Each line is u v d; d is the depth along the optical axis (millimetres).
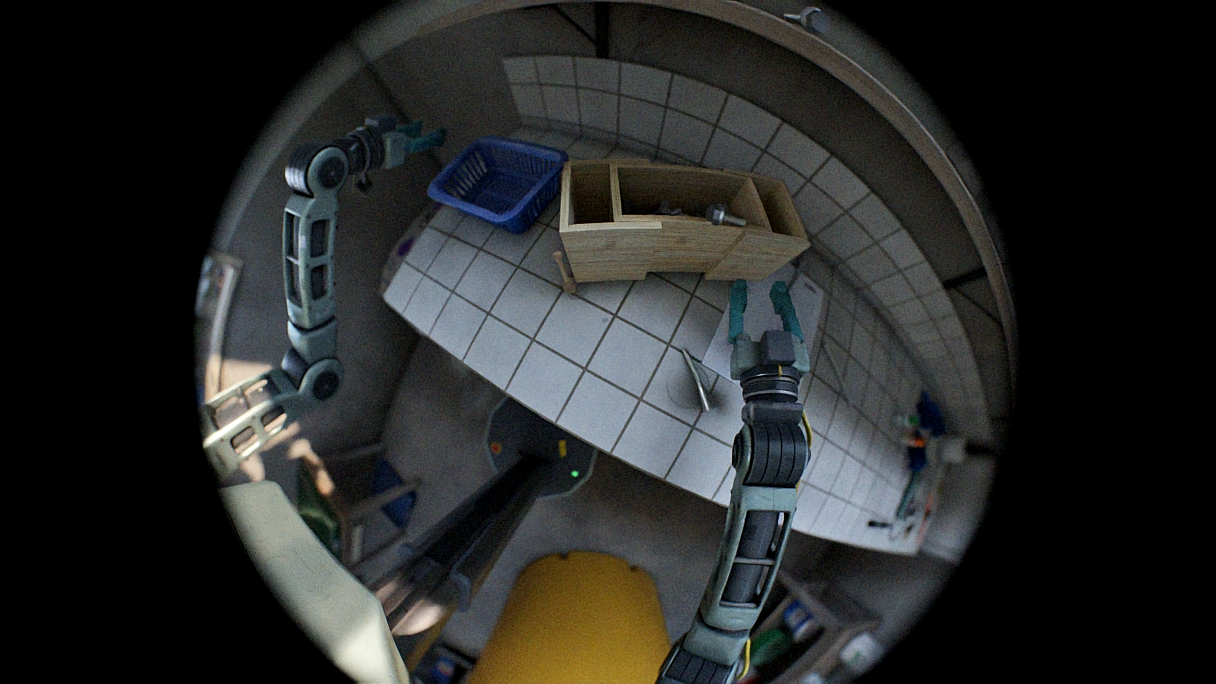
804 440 161
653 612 724
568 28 169
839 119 139
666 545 1063
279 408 125
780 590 962
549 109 368
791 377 193
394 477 1055
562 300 366
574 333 359
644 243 262
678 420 341
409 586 175
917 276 213
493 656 376
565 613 612
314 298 161
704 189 278
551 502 1105
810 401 341
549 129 430
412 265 381
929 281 192
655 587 983
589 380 350
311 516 474
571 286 343
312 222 112
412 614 134
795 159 245
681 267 347
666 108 284
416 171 668
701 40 142
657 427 340
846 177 205
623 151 414
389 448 1131
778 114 198
